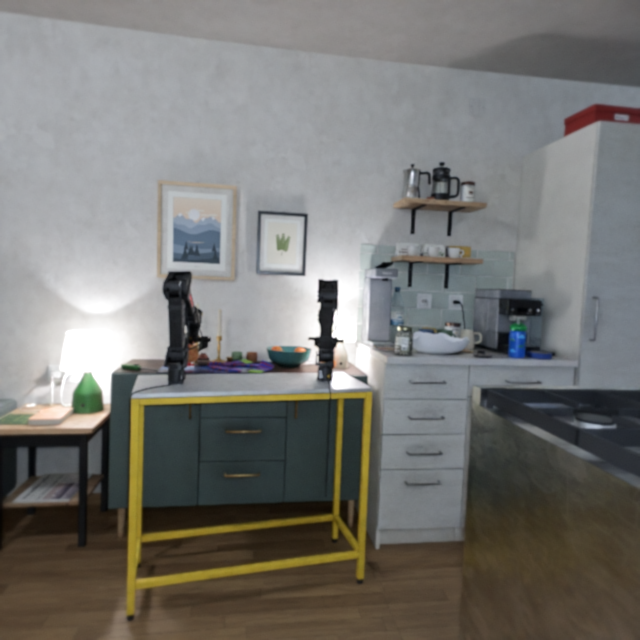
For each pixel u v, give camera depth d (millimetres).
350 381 2061
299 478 2352
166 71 2518
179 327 1855
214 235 2598
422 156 2760
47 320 2516
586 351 2318
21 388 2521
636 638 734
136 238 2554
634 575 738
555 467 922
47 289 2506
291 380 2032
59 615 1761
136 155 2525
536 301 2456
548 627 936
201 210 2577
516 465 1052
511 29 2338
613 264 2306
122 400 2198
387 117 2712
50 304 2513
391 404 2208
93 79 2468
